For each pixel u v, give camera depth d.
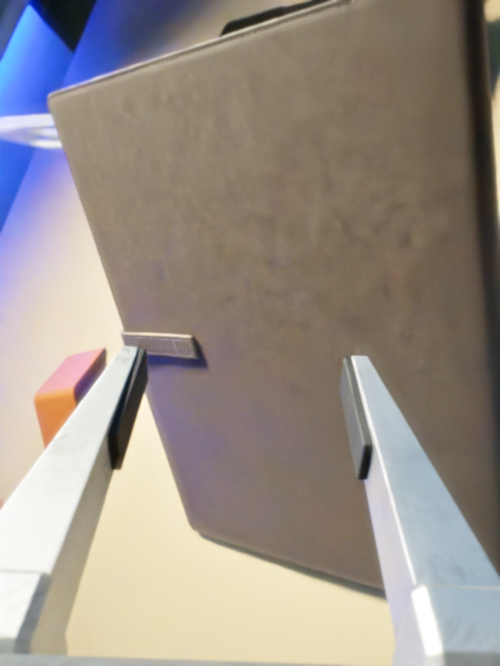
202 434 0.394
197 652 0.423
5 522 0.088
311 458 0.347
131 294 0.370
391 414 0.118
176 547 0.468
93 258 0.680
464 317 0.258
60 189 0.779
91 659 0.060
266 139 0.269
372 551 0.355
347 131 0.247
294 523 0.383
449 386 0.277
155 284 0.353
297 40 0.241
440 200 0.240
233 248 0.308
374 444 0.111
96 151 0.331
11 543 0.085
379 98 0.235
